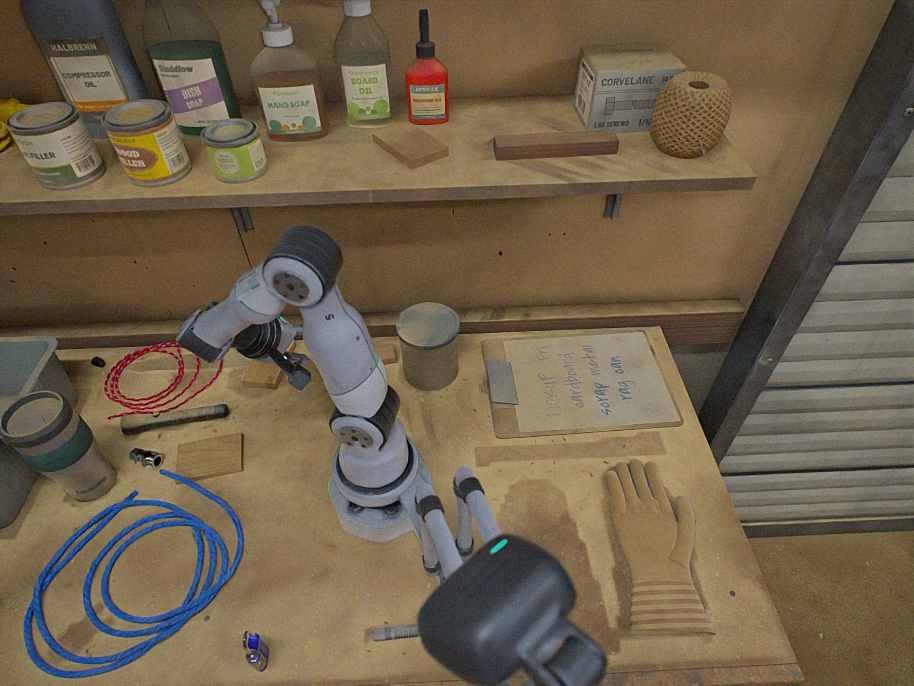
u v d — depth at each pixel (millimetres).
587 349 1082
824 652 1503
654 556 790
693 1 753
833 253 953
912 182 908
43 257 1001
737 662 714
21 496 870
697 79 677
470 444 943
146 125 626
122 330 1098
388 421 705
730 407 1249
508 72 809
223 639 741
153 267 1026
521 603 309
